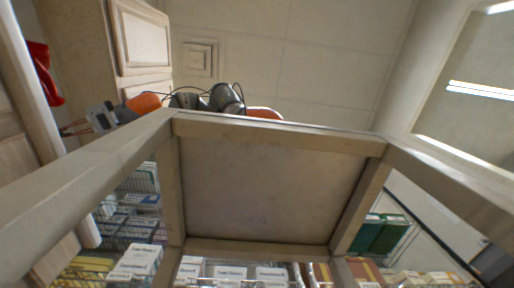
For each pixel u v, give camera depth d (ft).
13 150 1.179
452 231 4.162
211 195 1.353
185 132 1.001
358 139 1.046
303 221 1.502
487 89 6.540
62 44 2.640
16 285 1.306
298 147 1.059
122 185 3.979
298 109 7.021
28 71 1.172
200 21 5.644
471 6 4.110
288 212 1.450
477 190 0.643
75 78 2.864
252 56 6.148
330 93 6.766
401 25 5.788
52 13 2.461
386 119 6.602
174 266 1.300
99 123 2.478
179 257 1.388
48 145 1.367
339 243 1.470
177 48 5.994
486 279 2.296
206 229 1.519
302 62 6.266
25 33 2.311
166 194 1.195
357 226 1.382
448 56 4.561
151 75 3.891
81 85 2.916
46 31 2.538
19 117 1.246
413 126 5.441
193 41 5.956
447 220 4.294
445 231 4.310
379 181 1.188
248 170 1.260
